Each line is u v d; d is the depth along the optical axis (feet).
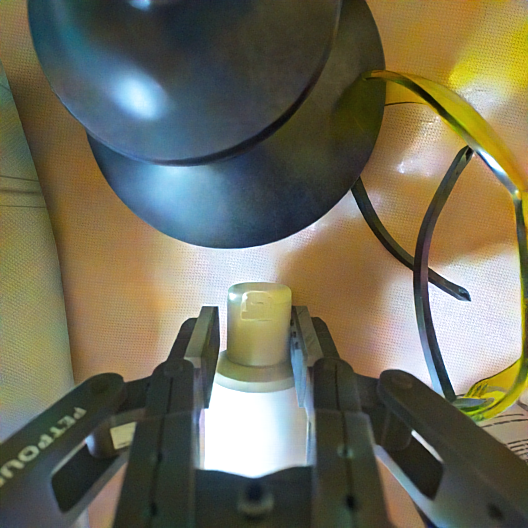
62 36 0.238
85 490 0.238
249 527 0.166
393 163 0.465
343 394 0.257
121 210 0.483
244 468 0.359
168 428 0.203
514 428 0.390
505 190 0.465
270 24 0.216
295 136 0.339
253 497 0.172
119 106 0.240
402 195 0.469
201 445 0.515
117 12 0.213
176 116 0.236
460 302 0.482
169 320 0.497
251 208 0.377
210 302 0.493
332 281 0.484
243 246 0.414
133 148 0.251
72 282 0.496
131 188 0.403
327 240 0.479
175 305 0.495
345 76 0.346
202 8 0.207
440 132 0.459
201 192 0.367
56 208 0.486
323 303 0.488
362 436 0.200
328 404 0.246
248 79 0.226
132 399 0.267
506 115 0.455
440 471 0.258
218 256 0.486
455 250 0.475
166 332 0.499
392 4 0.445
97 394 0.251
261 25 0.214
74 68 0.242
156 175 0.371
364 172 0.468
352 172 0.384
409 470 0.258
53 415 0.230
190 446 0.191
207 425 0.394
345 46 0.344
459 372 0.492
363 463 0.182
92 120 0.251
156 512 0.164
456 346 0.488
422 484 0.248
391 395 0.257
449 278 0.479
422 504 0.242
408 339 0.489
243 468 0.359
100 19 0.216
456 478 0.210
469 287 0.479
